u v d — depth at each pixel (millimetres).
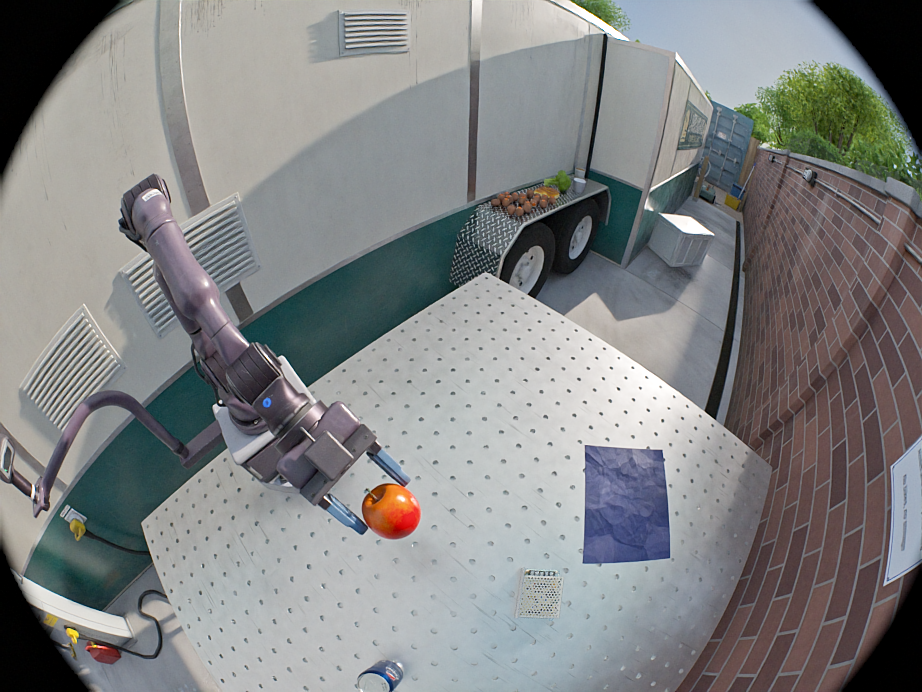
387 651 421
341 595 490
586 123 1940
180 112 421
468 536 589
